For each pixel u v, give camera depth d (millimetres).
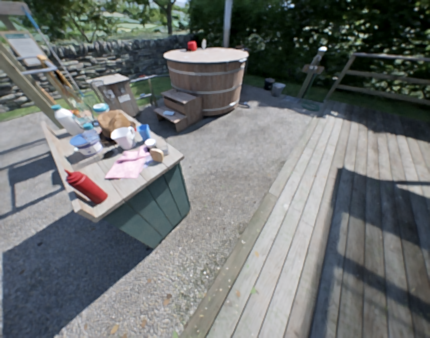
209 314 892
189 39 5505
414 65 2868
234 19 4454
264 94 3664
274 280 1008
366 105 3131
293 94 3644
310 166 1810
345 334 832
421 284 988
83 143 697
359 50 3134
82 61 3573
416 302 925
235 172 1745
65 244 1183
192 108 2358
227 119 2716
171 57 2307
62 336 833
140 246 1169
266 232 1241
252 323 864
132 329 851
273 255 1117
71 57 3402
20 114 2926
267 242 1184
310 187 1579
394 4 2641
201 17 5416
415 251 1131
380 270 1046
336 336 829
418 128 2443
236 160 1899
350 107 3067
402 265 1066
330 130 2415
